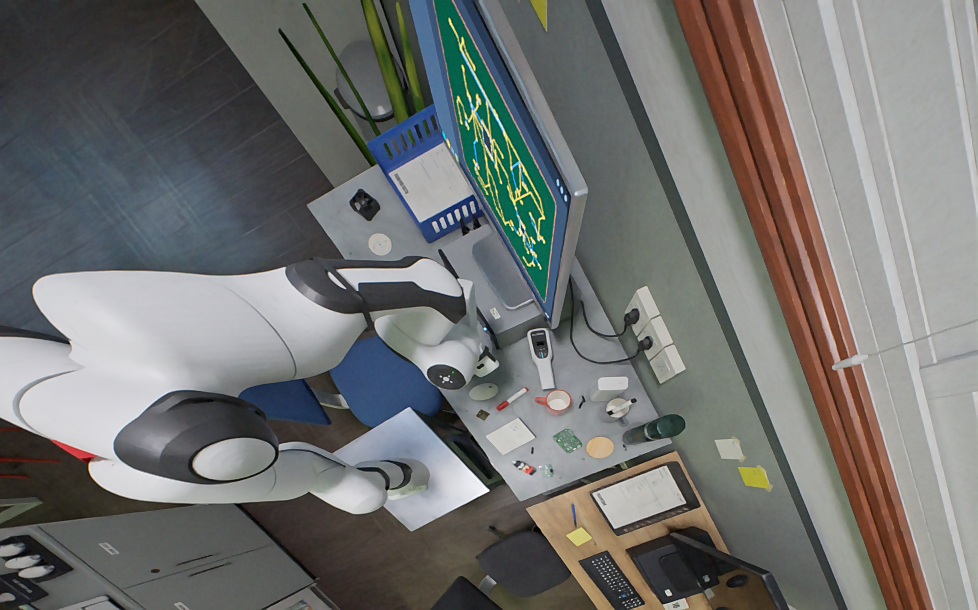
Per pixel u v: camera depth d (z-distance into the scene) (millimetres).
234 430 230
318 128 1042
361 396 1096
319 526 1731
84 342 184
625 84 382
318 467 496
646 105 374
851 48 240
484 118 369
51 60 1125
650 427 631
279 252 1312
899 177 260
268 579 1550
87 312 172
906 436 339
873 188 255
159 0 1074
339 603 1901
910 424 328
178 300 196
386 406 1107
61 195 1253
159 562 1212
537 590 1356
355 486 517
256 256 1317
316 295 252
